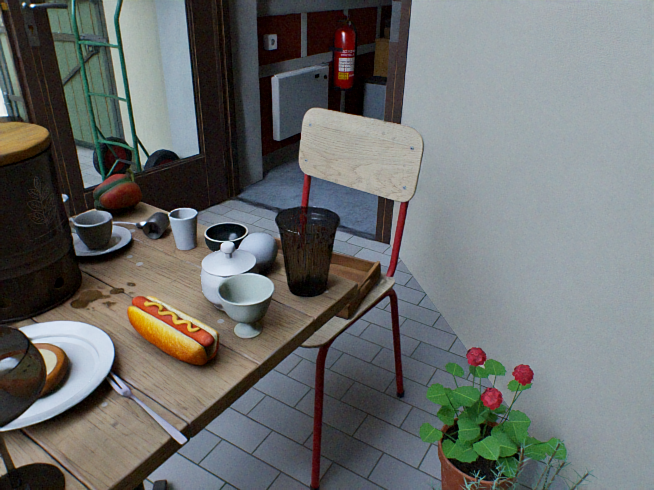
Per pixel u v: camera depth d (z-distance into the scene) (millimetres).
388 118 2253
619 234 1093
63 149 2101
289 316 754
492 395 1066
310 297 799
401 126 1262
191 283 827
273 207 2871
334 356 1777
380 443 1453
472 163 1670
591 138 1147
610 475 1183
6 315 719
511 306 1523
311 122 1424
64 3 1887
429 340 1866
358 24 3936
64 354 631
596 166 1140
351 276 1355
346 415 1542
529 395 1473
